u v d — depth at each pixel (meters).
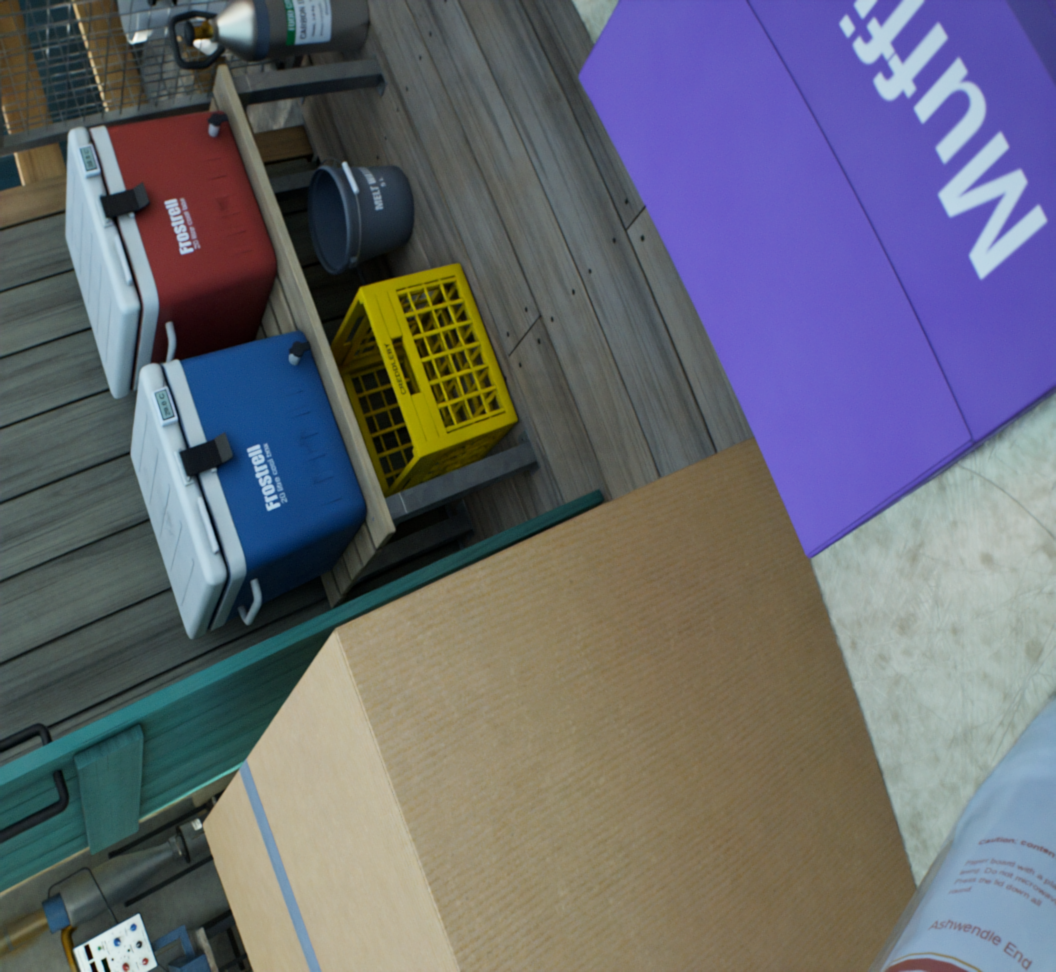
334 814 0.818
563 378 1.685
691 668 0.810
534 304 1.694
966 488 0.274
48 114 1.928
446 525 2.104
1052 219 0.161
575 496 1.758
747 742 0.816
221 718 1.485
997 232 0.173
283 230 1.688
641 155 0.262
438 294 1.922
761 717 0.830
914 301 0.198
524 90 1.522
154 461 1.629
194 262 1.641
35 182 1.954
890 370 0.210
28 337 1.879
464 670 0.718
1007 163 0.166
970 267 0.182
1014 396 0.182
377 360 2.081
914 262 0.195
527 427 1.831
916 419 0.207
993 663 0.282
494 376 1.832
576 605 0.775
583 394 1.646
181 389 1.571
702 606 0.833
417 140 1.859
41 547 1.807
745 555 0.872
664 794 0.765
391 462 2.178
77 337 1.924
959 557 0.284
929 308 0.195
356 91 2.010
